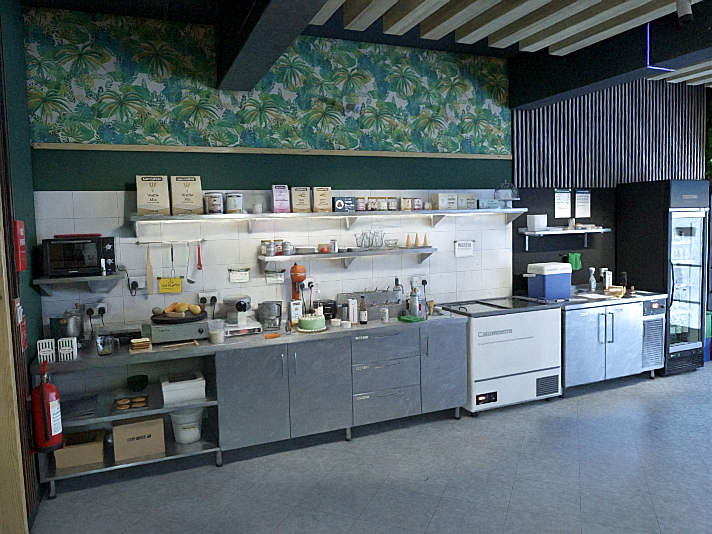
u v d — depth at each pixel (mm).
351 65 4608
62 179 3804
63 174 3804
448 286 5123
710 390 5022
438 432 4241
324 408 3952
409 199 4647
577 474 3477
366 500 3235
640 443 3914
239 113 4263
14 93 3276
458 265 5153
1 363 2765
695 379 5370
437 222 4919
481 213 4897
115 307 3990
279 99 4381
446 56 4969
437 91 4953
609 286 5450
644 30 3838
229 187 4266
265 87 4331
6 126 2945
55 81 3750
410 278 4956
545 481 3400
